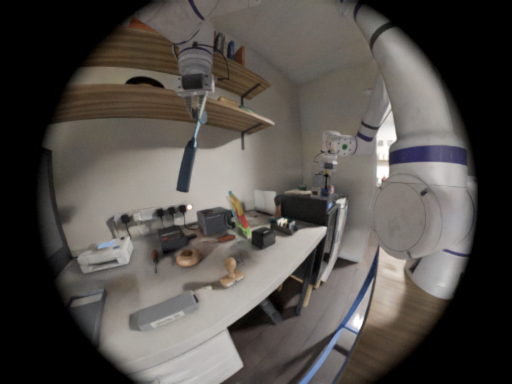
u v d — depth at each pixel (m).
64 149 0.167
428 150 0.079
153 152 0.489
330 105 1.132
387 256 0.269
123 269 0.241
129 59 0.232
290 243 0.456
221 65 0.465
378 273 0.221
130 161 0.416
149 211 0.480
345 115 1.042
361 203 1.089
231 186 0.846
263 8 0.350
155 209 0.501
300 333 0.539
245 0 0.070
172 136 0.542
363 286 0.398
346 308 0.638
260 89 0.715
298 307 0.675
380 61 0.107
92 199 0.299
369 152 0.456
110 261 0.241
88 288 0.122
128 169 0.414
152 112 0.397
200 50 0.177
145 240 0.443
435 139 0.066
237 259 0.360
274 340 0.514
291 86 1.272
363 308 0.581
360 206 1.100
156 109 0.386
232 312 0.188
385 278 0.196
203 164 0.690
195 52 0.175
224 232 0.577
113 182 0.369
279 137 1.166
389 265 0.231
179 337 0.119
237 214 0.511
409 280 0.153
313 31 0.510
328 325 0.549
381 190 0.181
